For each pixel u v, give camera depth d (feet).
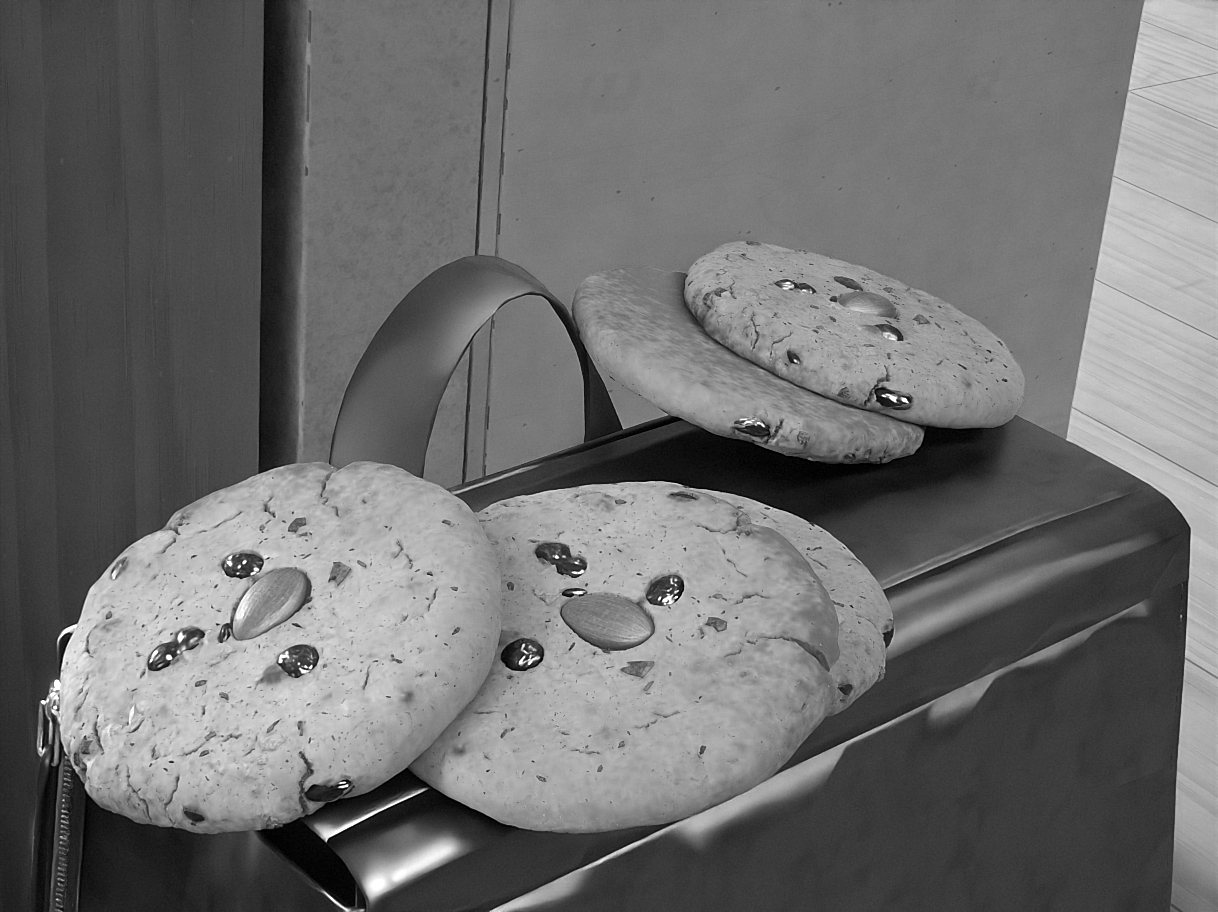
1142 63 7.801
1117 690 2.236
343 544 1.832
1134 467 5.289
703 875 1.913
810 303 2.285
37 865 1.963
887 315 2.329
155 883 1.907
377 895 1.691
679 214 3.499
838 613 1.914
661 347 2.175
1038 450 2.308
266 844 1.778
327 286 3.177
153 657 1.786
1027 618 2.116
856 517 2.149
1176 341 5.897
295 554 1.837
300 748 1.698
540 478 2.164
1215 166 7.005
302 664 1.744
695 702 1.739
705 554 1.848
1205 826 4.129
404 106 3.133
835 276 2.392
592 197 3.388
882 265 3.797
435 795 1.755
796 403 2.156
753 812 1.937
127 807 1.720
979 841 2.150
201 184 3.009
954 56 3.701
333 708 1.713
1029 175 3.916
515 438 3.488
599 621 1.791
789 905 1.993
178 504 3.187
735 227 3.575
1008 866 2.189
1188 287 6.200
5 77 2.795
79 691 1.786
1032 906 2.231
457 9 3.120
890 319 2.320
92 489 3.098
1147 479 5.244
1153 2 8.413
